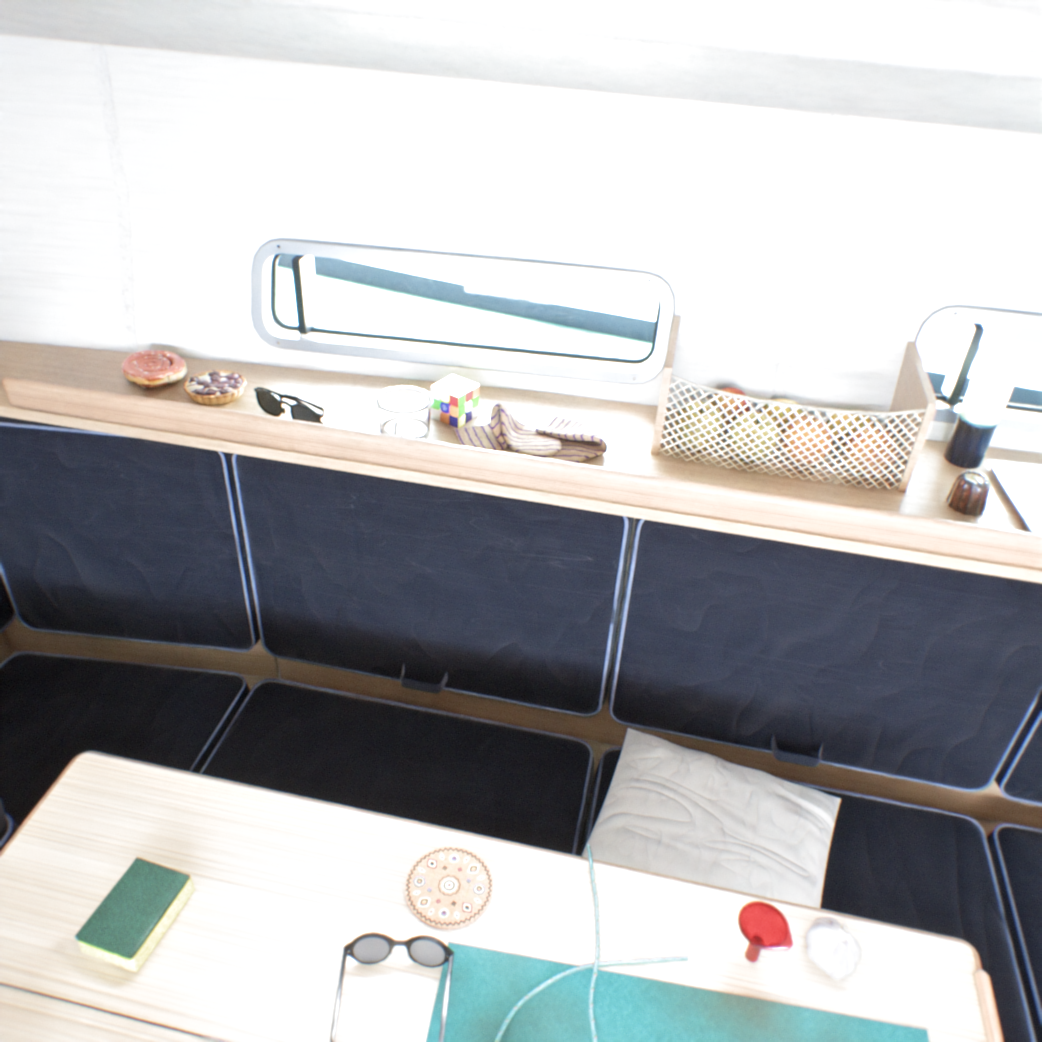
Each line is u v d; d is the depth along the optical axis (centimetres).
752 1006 92.8
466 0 85.0
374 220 149.4
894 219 137.6
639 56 93.3
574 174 142.0
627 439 144.4
